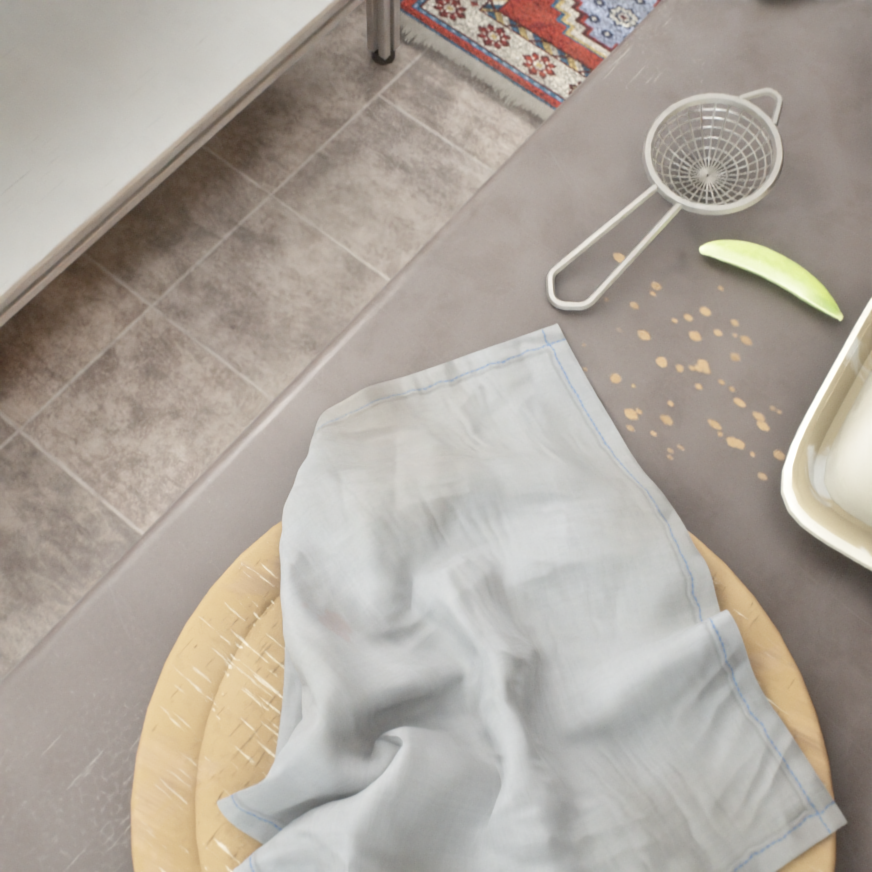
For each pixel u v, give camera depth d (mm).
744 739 463
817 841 448
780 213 599
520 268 579
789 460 520
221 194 1687
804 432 525
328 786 420
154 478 1496
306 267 1640
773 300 577
